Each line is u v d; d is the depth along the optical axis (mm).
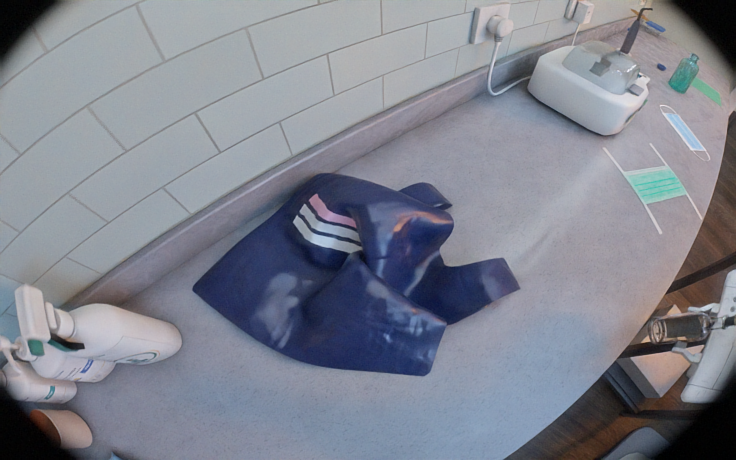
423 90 515
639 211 470
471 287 371
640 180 499
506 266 390
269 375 377
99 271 368
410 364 367
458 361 378
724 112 634
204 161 362
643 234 448
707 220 1402
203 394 361
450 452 315
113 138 259
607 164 520
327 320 376
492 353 380
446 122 573
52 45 146
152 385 364
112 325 276
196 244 443
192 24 219
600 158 527
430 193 468
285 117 389
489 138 552
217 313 419
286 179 462
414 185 473
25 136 187
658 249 433
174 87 263
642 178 502
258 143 396
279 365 383
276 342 387
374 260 385
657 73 703
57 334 227
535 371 363
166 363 382
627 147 541
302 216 444
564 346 376
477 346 386
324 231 424
